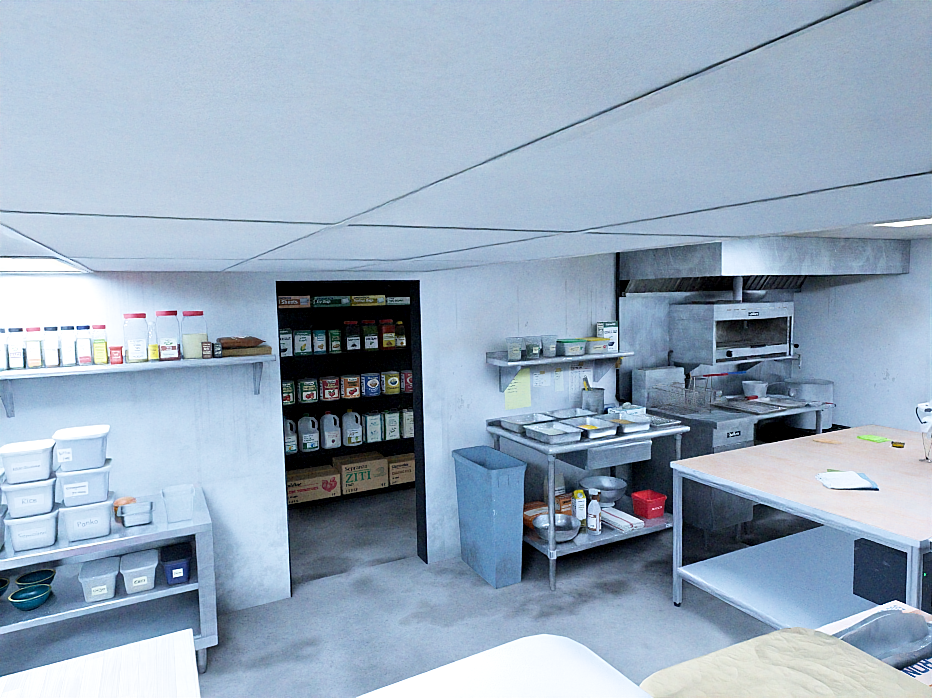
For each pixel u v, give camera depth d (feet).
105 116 1.642
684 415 14.219
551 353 13.696
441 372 13.303
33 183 2.553
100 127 1.745
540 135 1.920
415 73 1.361
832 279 17.487
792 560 11.609
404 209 3.511
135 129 1.770
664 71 1.386
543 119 1.743
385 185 2.732
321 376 17.222
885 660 2.437
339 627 10.987
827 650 1.653
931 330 15.391
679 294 16.046
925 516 8.465
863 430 13.478
